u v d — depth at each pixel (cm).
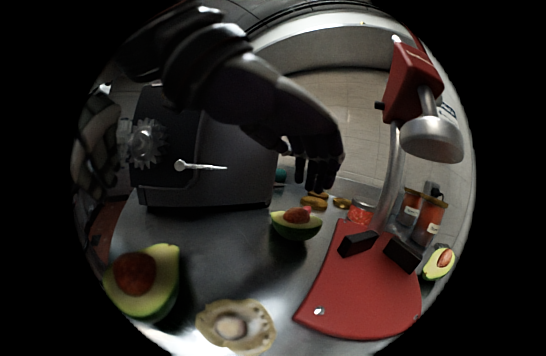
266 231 17.9
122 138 75.0
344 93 36.0
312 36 19.1
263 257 12.2
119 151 76.0
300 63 38.9
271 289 7.7
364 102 31.4
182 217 15.7
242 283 7.9
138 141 6.7
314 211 28.1
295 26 36.5
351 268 8.7
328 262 10.2
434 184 12.5
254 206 26.7
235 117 5.7
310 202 31.6
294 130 10.3
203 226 15.4
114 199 65.5
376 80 24.1
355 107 34.6
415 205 15.3
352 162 39.3
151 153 8.8
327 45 21.8
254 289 7.5
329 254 11.6
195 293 5.1
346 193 40.5
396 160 11.3
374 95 27.4
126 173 83.8
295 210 15.7
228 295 6.2
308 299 5.8
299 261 11.9
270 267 10.7
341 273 8.3
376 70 21.7
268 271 10.1
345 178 40.6
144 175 10.2
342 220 21.1
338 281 7.3
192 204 17.3
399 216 20.5
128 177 88.2
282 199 34.1
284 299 6.6
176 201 15.4
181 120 11.7
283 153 15.9
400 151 10.5
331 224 21.9
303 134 11.0
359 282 6.4
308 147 13.0
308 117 6.0
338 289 6.3
